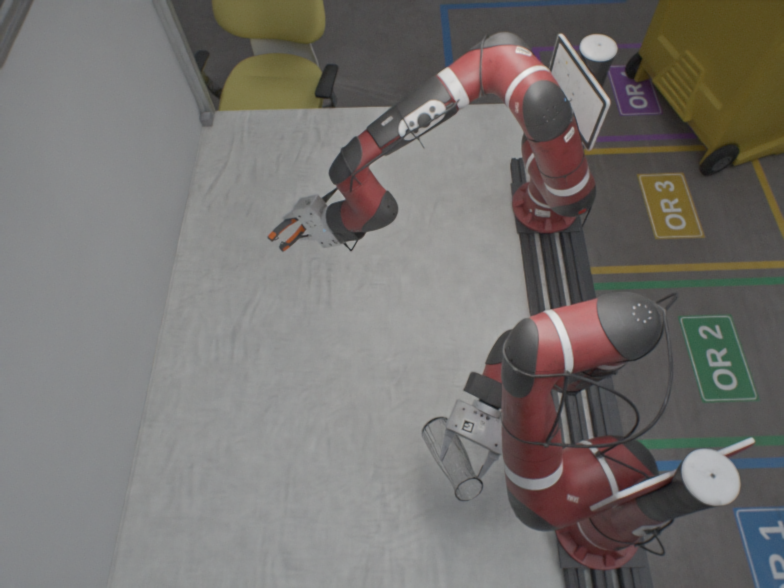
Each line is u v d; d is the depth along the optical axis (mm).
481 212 1885
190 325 1715
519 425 917
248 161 2016
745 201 2942
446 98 1172
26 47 1126
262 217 1898
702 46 2748
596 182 3025
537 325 844
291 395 1603
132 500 1479
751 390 2467
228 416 1579
